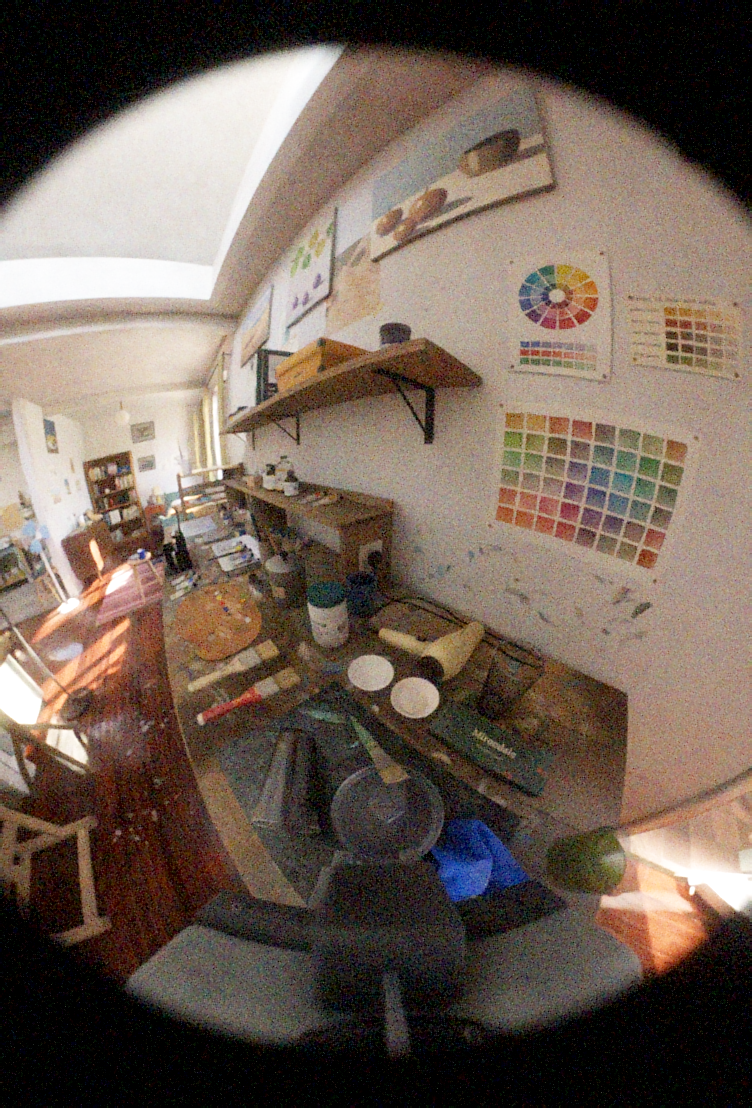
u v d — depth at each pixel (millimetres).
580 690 352
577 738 260
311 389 520
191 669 401
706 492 160
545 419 353
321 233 444
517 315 290
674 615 236
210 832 443
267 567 594
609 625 353
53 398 951
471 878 89
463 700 387
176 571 766
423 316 428
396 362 337
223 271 664
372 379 452
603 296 160
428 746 308
